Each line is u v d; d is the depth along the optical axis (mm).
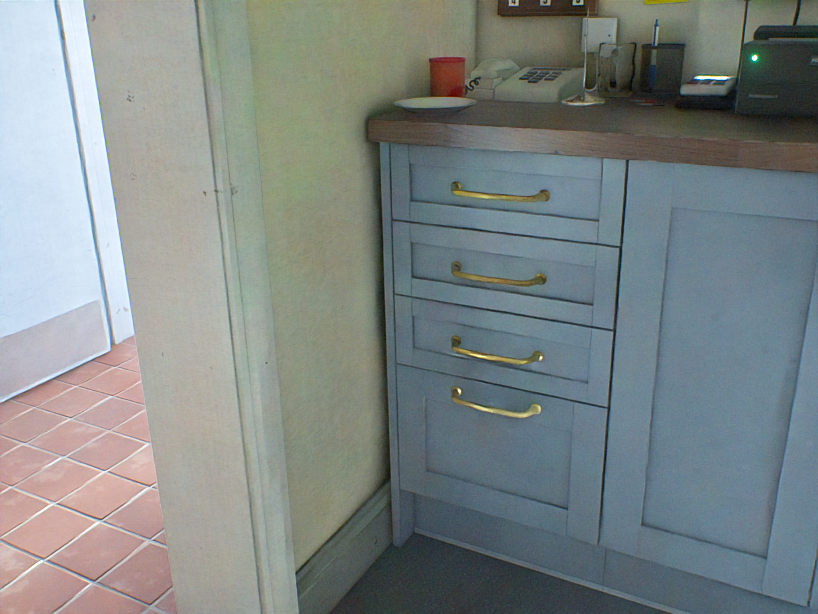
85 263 2623
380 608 1587
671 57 1624
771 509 1335
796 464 1282
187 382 1292
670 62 1544
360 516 1655
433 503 1758
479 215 1406
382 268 1589
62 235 2529
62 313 2574
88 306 2659
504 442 1547
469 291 1466
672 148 1177
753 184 1178
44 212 2459
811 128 1204
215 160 1120
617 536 1485
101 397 2462
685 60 1613
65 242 2543
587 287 1362
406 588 1639
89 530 1842
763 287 1226
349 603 1602
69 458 2140
